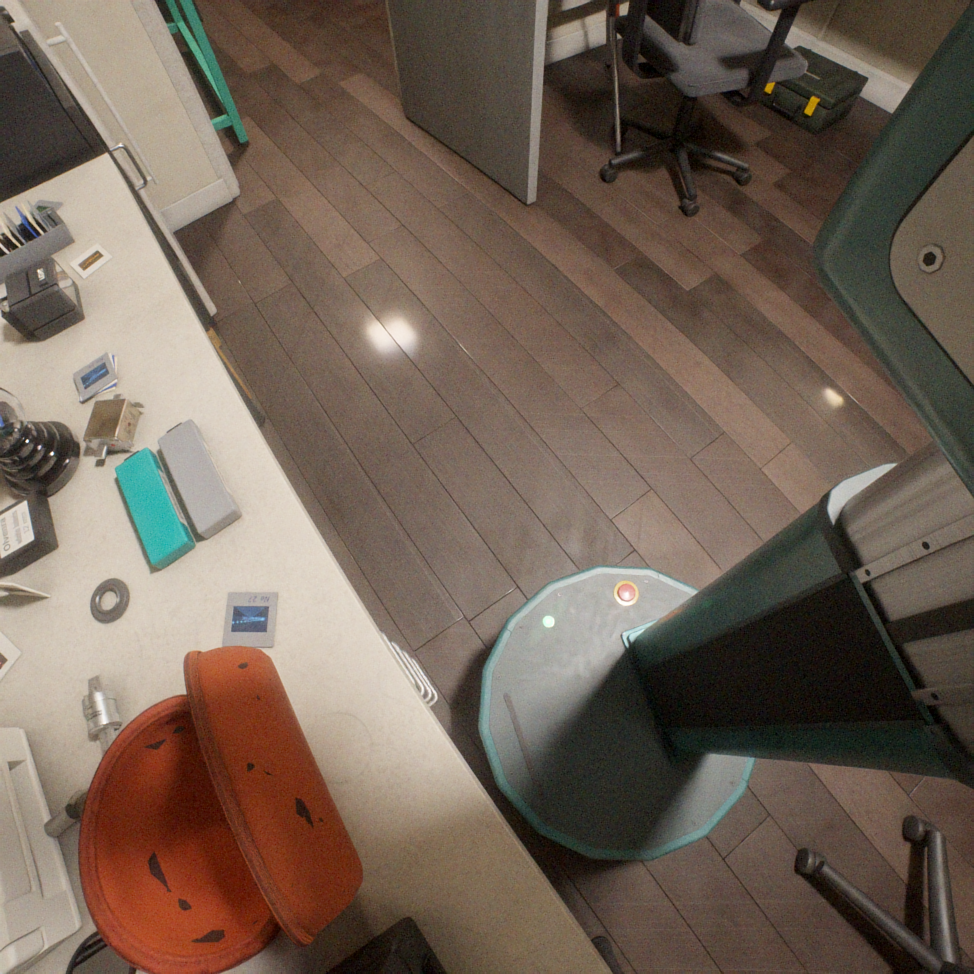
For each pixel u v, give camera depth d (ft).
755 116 6.583
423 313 5.284
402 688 1.499
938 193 0.197
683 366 4.940
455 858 1.319
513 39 4.362
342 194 6.099
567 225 5.728
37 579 1.658
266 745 0.896
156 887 1.257
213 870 1.294
